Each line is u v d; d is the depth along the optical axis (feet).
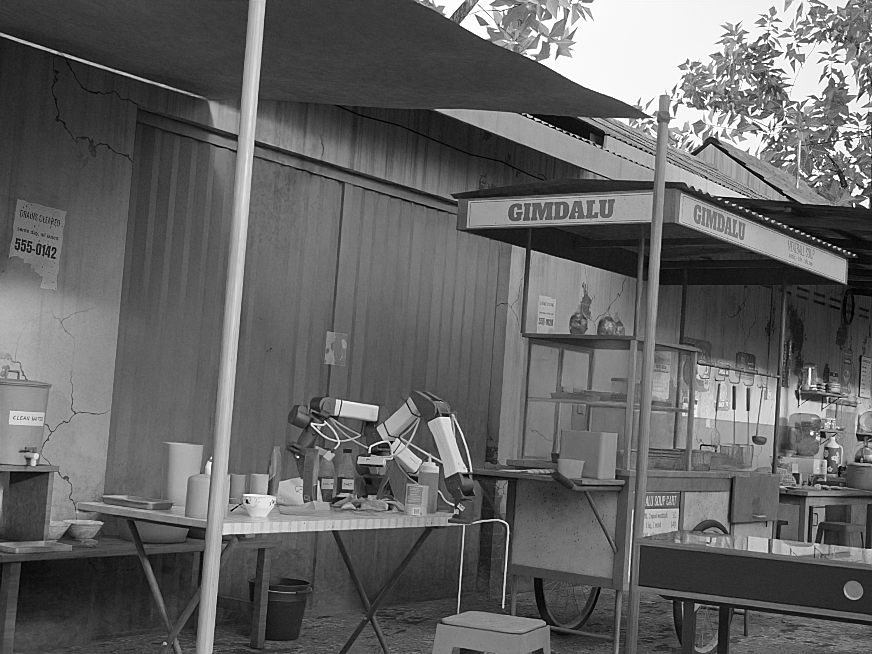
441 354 25.232
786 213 28.231
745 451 22.556
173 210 19.713
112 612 18.591
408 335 24.378
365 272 23.302
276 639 19.549
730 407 35.415
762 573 11.896
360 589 15.259
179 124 19.664
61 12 13.651
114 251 18.496
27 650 17.451
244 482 14.283
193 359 20.025
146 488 19.348
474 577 26.192
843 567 11.626
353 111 22.599
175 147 19.670
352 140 22.592
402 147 23.713
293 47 13.355
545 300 27.721
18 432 16.083
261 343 21.189
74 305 17.962
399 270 24.142
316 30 12.760
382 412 15.269
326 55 13.486
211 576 9.643
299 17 12.493
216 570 9.665
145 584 19.407
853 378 43.175
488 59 13.348
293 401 21.919
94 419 18.272
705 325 34.063
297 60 13.870
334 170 22.505
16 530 16.805
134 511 12.500
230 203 20.655
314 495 14.169
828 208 26.381
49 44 16.547
